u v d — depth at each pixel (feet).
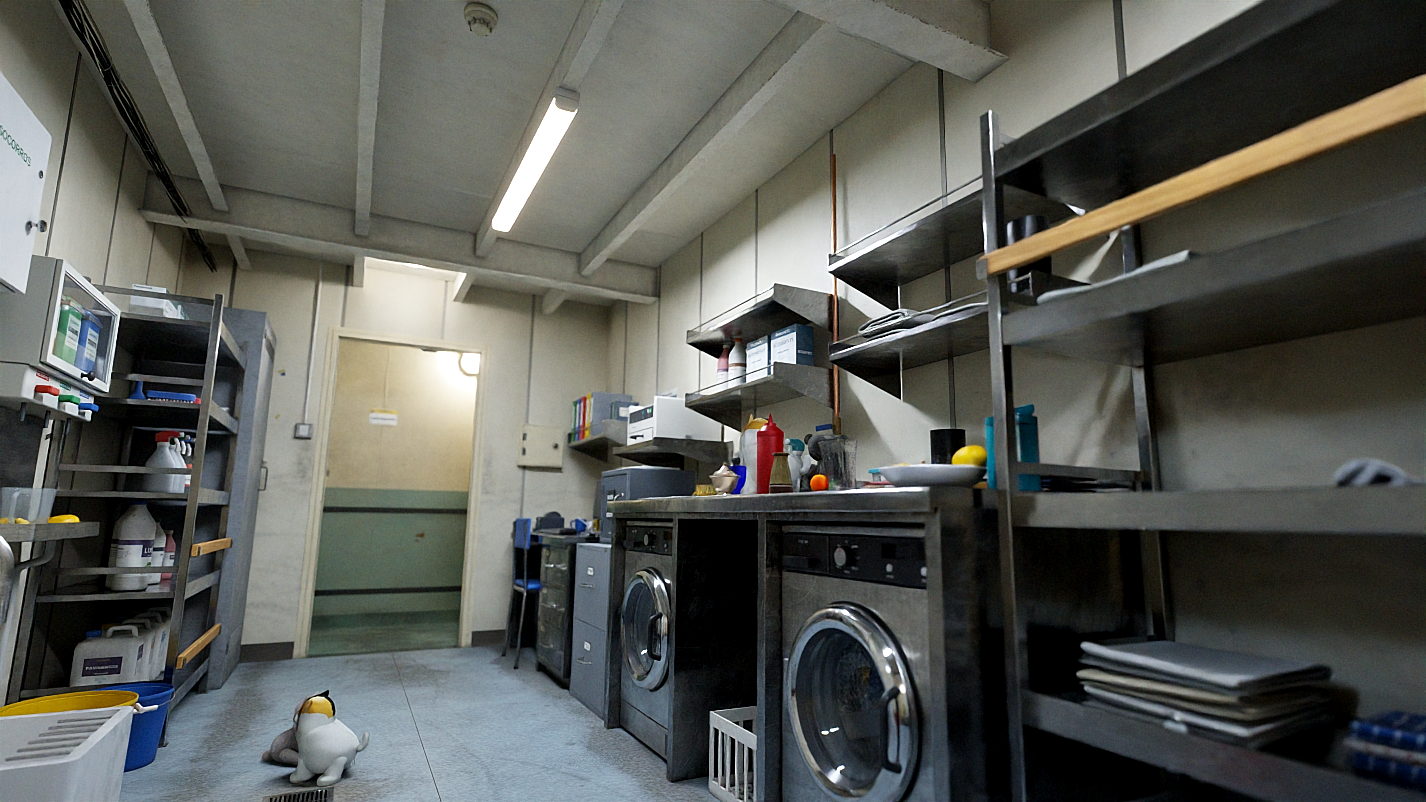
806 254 9.814
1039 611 4.754
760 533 6.343
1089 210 5.409
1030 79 6.660
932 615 4.430
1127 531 5.298
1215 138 4.390
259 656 13.397
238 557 11.771
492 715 9.961
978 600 4.512
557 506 16.374
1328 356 4.435
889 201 8.327
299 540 13.940
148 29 7.130
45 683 8.997
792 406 9.797
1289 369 4.612
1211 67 3.650
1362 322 4.169
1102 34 6.031
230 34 7.856
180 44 8.043
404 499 18.438
